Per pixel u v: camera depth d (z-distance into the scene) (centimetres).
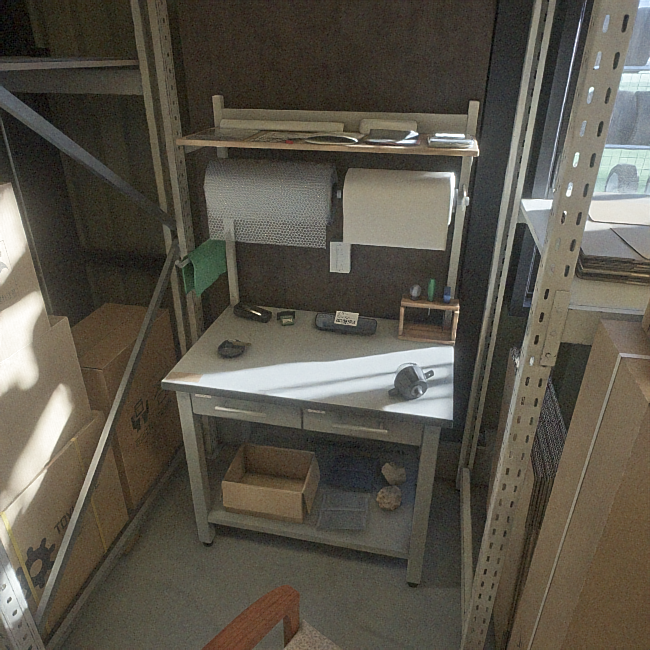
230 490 193.5
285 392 163.3
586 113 85.8
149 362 209.2
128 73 181.5
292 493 188.4
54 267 235.7
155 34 171.3
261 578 195.9
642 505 82.4
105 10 194.6
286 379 169.7
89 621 181.0
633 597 91.6
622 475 80.6
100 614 183.3
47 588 152.4
